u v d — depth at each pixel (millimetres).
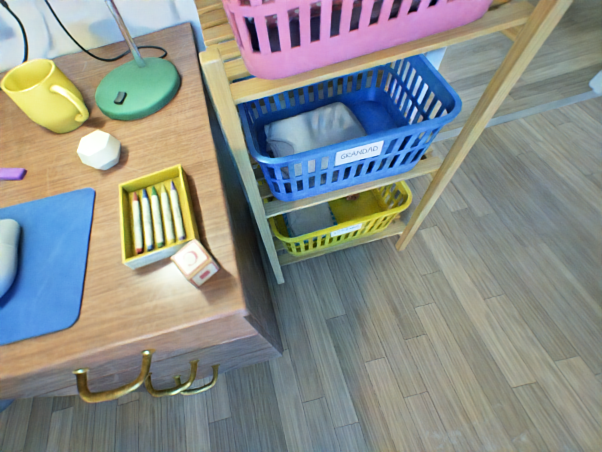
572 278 952
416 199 1164
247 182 539
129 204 406
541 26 405
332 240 949
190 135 460
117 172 443
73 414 959
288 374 927
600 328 880
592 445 765
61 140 498
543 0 394
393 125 784
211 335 436
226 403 912
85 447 910
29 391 462
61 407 974
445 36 423
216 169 419
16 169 464
